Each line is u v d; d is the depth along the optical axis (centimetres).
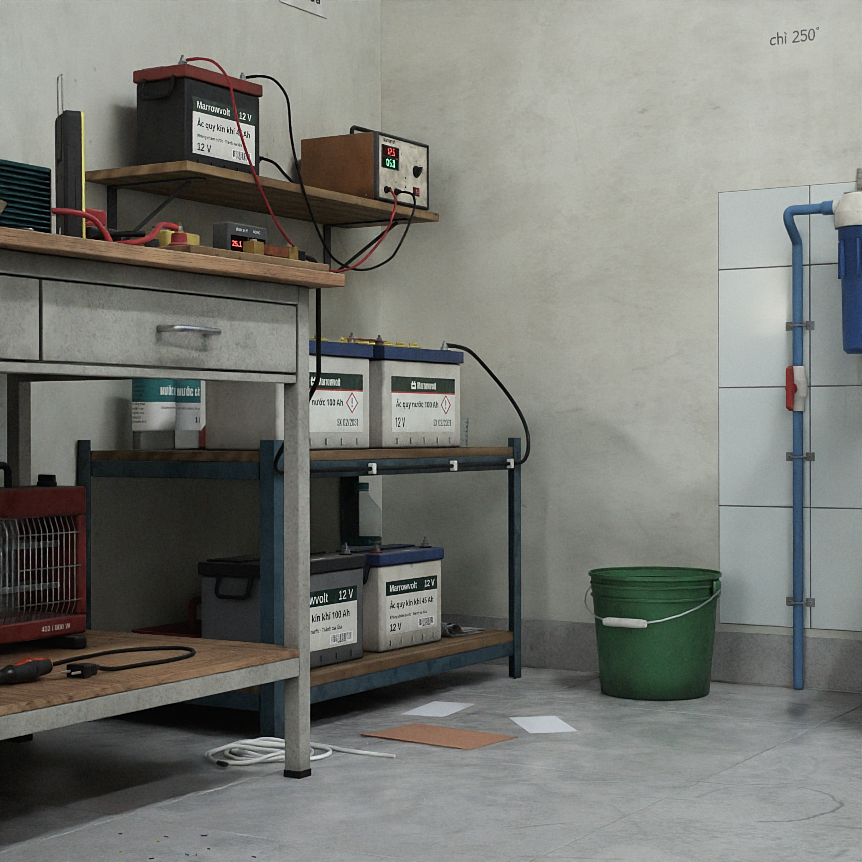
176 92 312.7
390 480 401.7
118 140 323.5
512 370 384.5
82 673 229.1
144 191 328.6
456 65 392.0
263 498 290.7
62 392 310.3
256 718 314.9
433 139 395.3
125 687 225.8
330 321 384.6
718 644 358.6
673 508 364.1
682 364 362.9
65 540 264.6
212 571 304.4
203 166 305.9
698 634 335.3
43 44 306.3
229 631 303.0
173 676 234.3
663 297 365.2
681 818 232.9
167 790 252.0
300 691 260.1
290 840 221.0
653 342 366.4
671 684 333.7
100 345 222.0
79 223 237.6
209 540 347.0
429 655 334.3
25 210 223.8
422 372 337.8
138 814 236.3
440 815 235.1
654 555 366.4
